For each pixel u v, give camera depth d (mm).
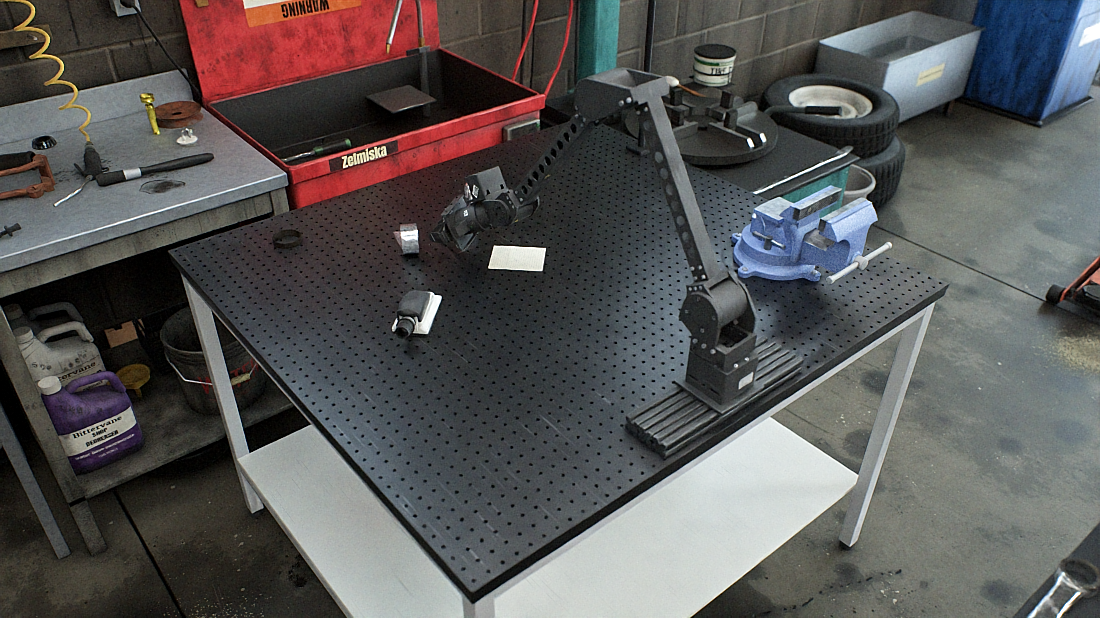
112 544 2297
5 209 1932
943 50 4307
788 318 1713
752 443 2302
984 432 2680
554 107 3179
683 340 1651
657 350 1625
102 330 2653
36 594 2167
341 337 1650
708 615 2133
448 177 2209
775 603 2163
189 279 1843
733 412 1473
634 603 1889
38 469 2518
